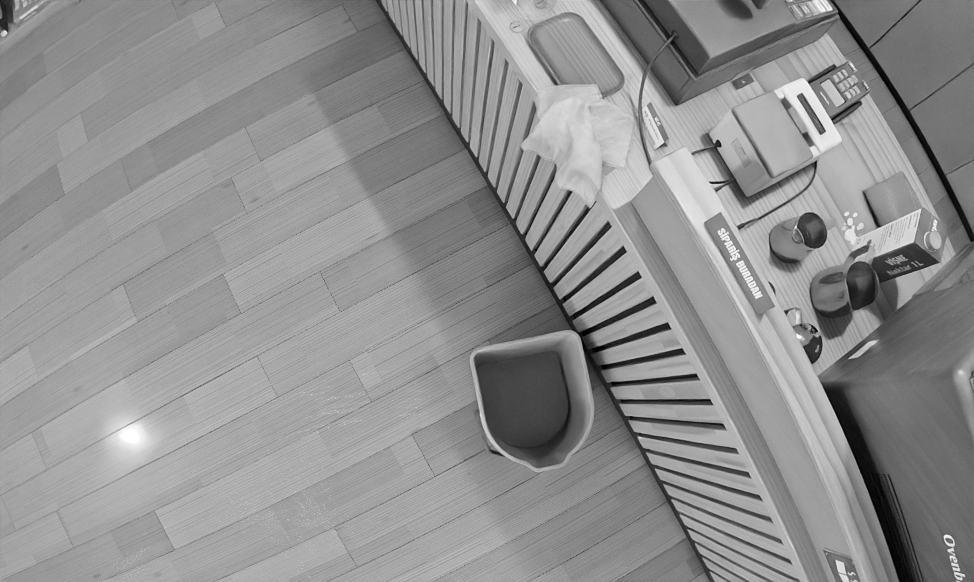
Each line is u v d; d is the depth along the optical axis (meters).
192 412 1.877
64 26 2.135
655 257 1.064
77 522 1.783
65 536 1.769
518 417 1.904
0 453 1.809
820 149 0.993
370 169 2.042
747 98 1.130
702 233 0.855
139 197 2.003
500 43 1.148
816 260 1.073
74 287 1.937
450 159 2.056
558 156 1.162
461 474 1.870
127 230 1.980
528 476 1.874
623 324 1.417
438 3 1.462
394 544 1.823
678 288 1.055
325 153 2.048
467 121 1.810
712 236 0.854
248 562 1.793
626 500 1.867
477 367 1.928
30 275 1.938
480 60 1.405
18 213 1.979
